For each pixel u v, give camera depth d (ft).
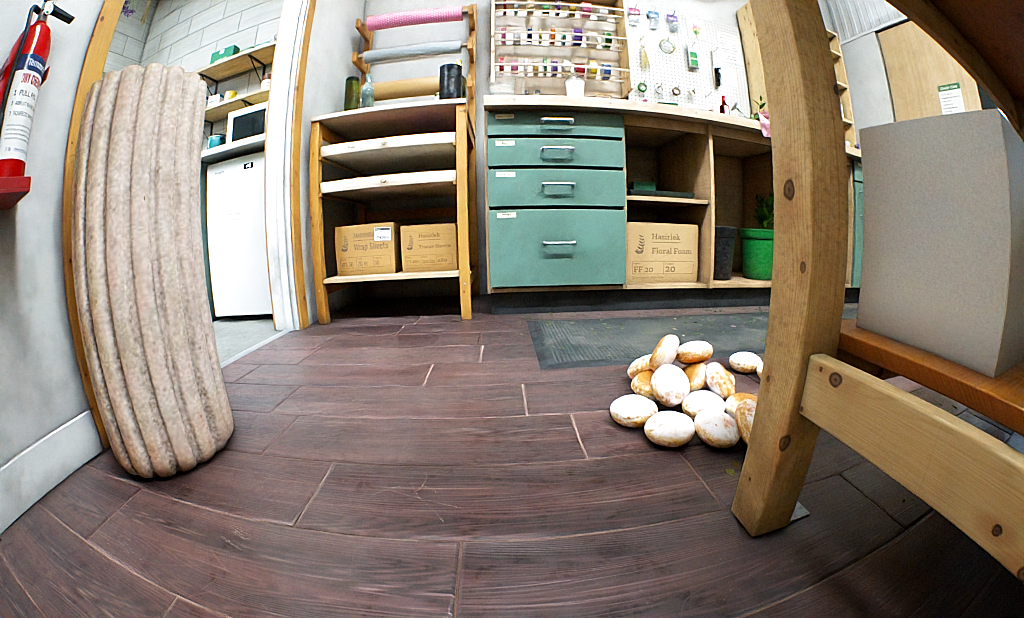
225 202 4.888
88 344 1.040
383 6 5.897
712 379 2.256
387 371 3.189
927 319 0.745
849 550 0.949
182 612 0.652
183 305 1.486
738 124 4.734
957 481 0.406
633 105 4.609
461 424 2.278
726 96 6.671
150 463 1.259
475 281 7.034
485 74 6.434
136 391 1.194
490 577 1.129
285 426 2.116
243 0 5.341
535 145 4.814
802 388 1.033
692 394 2.259
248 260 5.128
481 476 1.749
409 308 6.057
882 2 4.317
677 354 2.591
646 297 5.544
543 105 4.560
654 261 5.542
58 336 1.068
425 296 7.234
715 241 5.763
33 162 0.676
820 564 0.941
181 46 5.334
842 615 0.689
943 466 0.459
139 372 1.213
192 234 1.567
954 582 0.517
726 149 6.398
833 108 0.852
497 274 5.132
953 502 0.401
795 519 1.204
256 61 5.561
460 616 0.953
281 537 1.185
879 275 0.951
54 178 0.904
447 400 2.625
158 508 1.100
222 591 0.824
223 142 5.695
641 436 2.073
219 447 1.679
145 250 1.201
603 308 5.530
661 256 5.534
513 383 2.938
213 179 4.776
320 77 4.721
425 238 5.207
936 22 0.821
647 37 6.325
